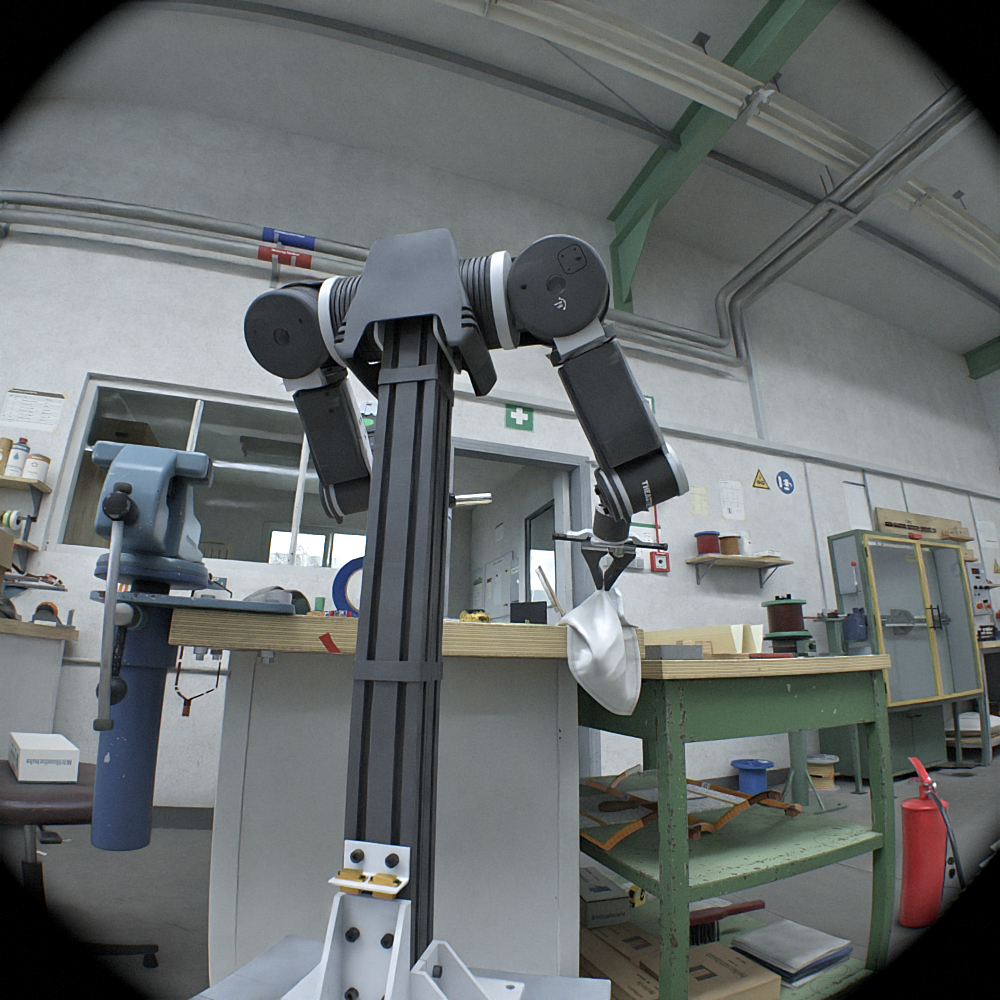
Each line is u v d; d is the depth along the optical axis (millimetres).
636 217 3805
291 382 620
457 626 763
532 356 3539
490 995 438
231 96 3143
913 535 3269
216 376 2803
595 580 864
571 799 901
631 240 3924
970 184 3471
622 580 3275
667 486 546
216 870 699
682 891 770
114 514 544
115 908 1327
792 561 3492
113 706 625
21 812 808
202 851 1931
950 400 5320
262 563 2658
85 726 2151
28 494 2327
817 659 972
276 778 768
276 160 3325
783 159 3544
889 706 2796
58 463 2413
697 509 3632
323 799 781
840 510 4141
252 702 788
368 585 477
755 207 3994
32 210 2539
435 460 528
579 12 2327
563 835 878
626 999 858
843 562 3205
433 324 531
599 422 539
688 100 3177
